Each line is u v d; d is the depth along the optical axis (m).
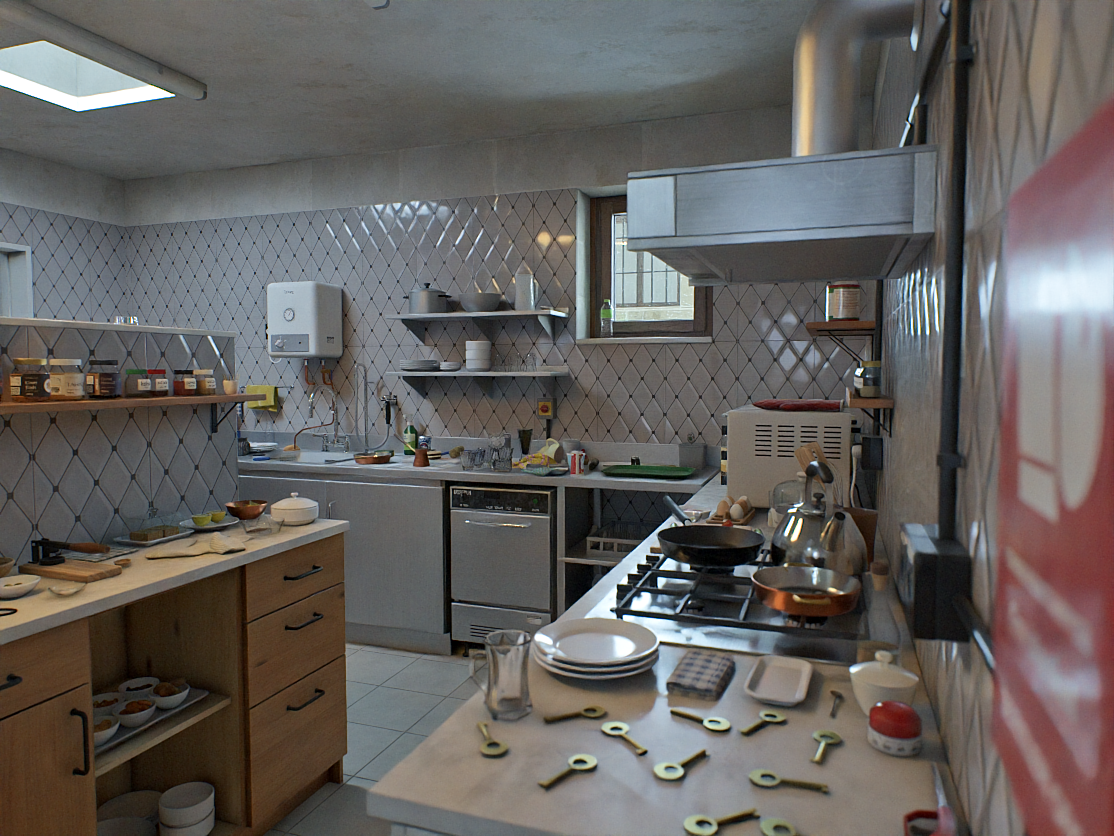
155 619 2.145
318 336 4.147
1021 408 0.368
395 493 3.604
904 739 0.913
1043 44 0.546
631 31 2.750
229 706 2.070
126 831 1.941
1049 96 0.528
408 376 4.041
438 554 3.543
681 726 0.992
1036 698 0.334
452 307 4.132
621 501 3.866
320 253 4.401
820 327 2.371
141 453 2.232
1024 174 0.593
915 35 1.357
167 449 2.319
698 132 3.654
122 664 2.176
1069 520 0.291
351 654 3.643
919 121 1.194
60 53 3.504
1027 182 0.366
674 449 3.744
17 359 1.804
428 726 2.906
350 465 3.727
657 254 1.433
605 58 2.988
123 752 1.762
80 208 4.619
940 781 0.842
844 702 1.064
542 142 3.923
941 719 0.965
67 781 1.577
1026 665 0.350
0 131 3.894
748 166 1.198
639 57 2.979
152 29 2.732
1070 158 0.300
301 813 2.335
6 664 1.455
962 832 0.764
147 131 3.896
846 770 0.883
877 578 1.105
